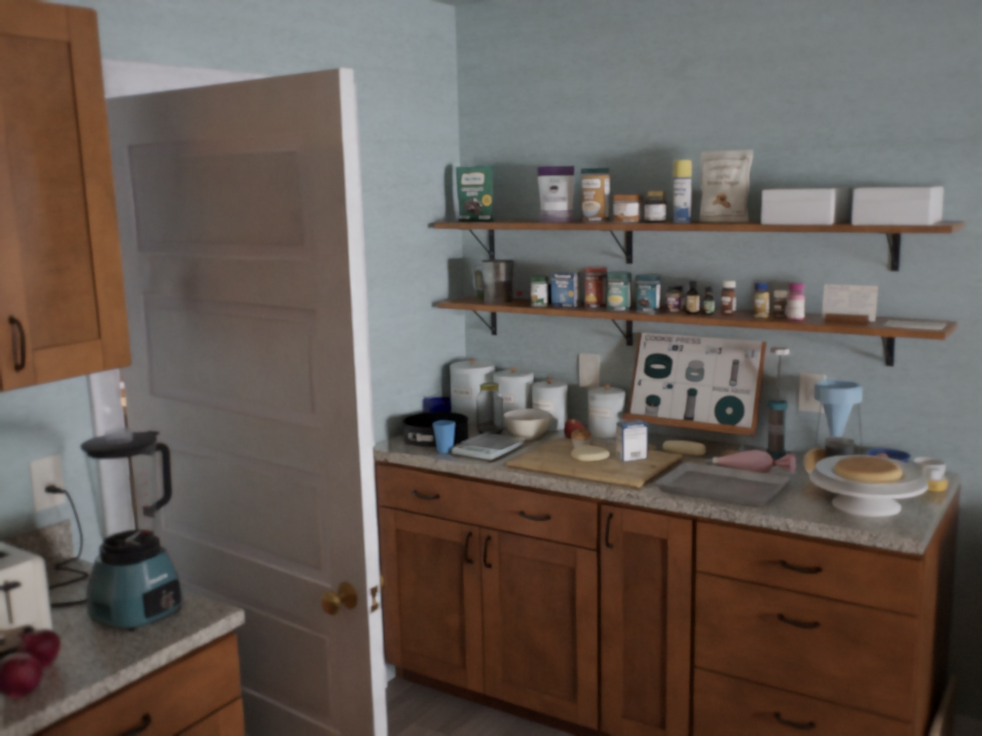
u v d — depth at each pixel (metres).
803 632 2.590
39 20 1.886
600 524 2.902
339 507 2.044
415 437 3.325
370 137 3.226
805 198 2.780
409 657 3.401
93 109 1.999
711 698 2.776
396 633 3.414
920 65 2.757
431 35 3.456
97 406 2.415
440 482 3.183
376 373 3.356
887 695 2.495
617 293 3.194
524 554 3.049
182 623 2.019
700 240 3.204
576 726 3.177
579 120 3.365
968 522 2.903
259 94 1.981
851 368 3.011
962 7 2.675
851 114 2.880
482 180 3.469
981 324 2.789
